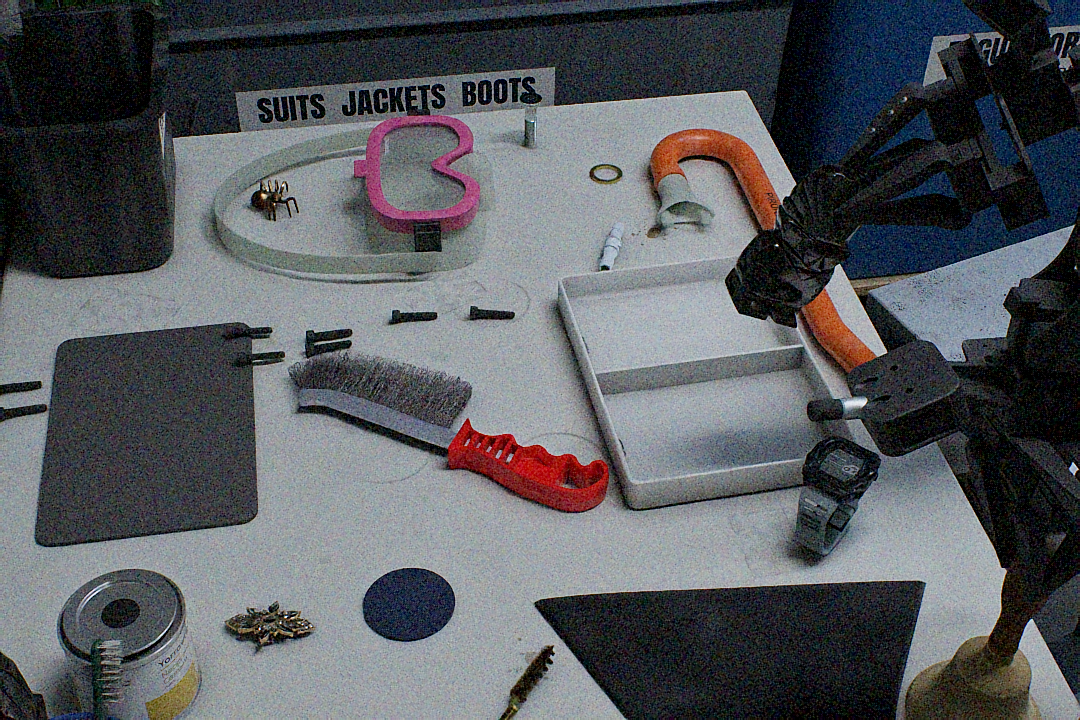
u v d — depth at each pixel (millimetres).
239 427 1079
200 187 1322
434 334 1168
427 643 935
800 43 2165
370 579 975
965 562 991
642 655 920
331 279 1221
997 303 1220
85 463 1049
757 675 910
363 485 1041
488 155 1366
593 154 1369
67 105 1305
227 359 1137
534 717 893
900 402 701
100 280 1218
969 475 2323
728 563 988
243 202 1305
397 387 1098
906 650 929
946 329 1194
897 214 877
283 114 1928
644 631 934
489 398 1111
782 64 2266
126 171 1154
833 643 929
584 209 1301
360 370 1113
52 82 1289
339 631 942
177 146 1373
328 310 1190
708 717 885
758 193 1281
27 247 1251
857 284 2304
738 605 952
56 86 1292
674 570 983
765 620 943
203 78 1872
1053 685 914
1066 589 2147
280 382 1123
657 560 990
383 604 955
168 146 1261
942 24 2010
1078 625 1818
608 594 957
